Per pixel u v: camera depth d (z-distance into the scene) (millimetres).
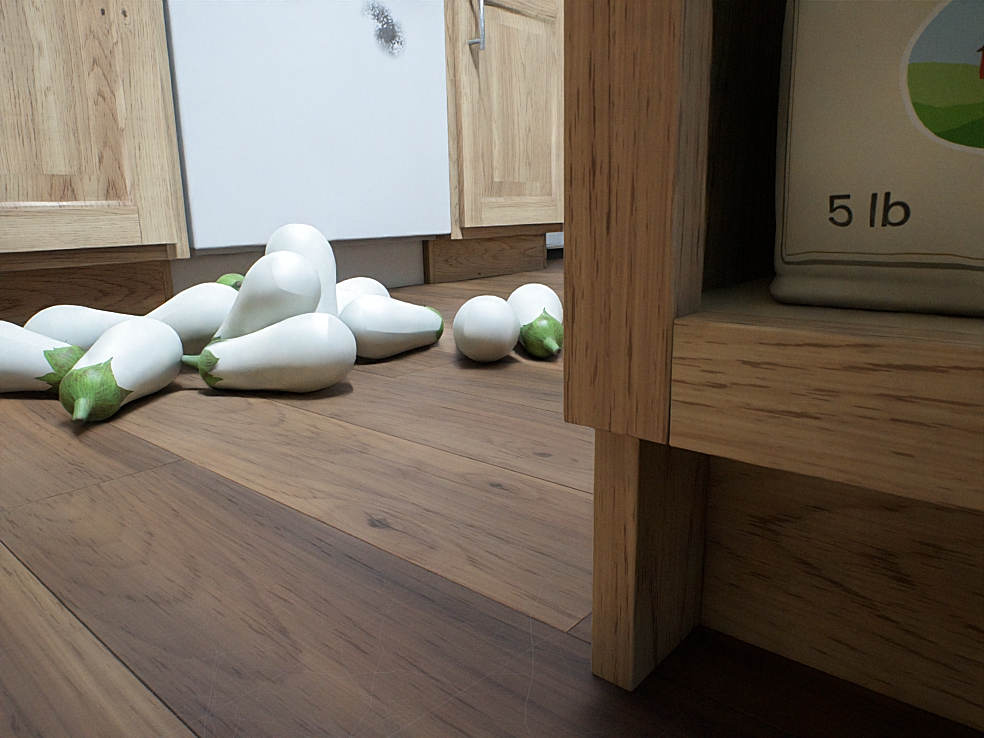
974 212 177
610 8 193
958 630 231
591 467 479
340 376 676
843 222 198
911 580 238
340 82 1304
